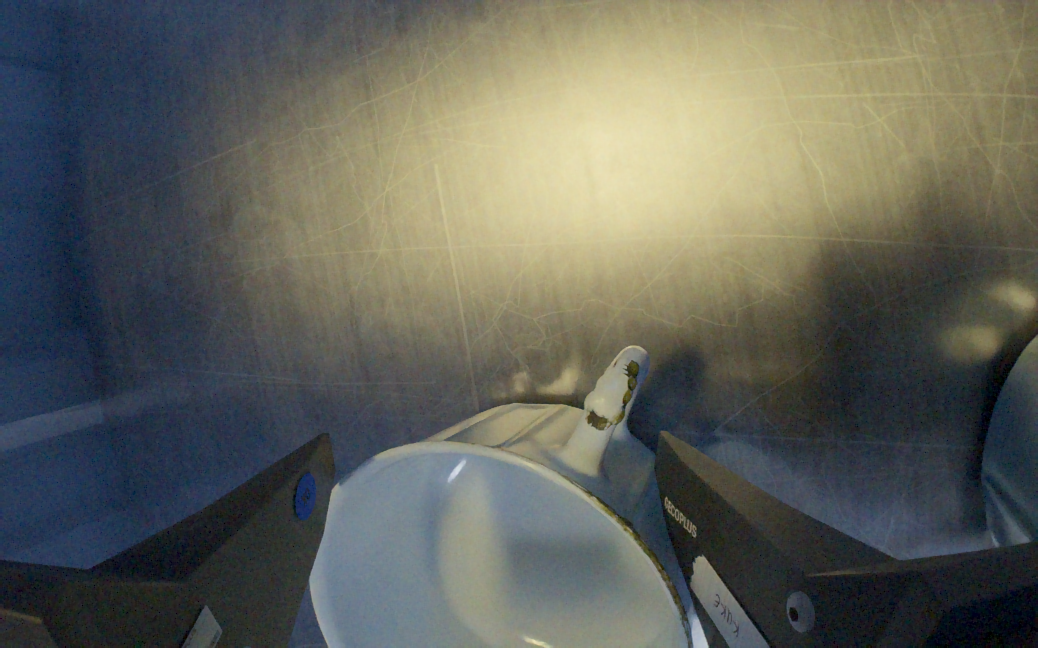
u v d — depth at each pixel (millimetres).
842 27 123
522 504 168
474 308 170
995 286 118
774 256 138
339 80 176
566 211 156
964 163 117
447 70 162
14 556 211
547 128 154
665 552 115
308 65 179
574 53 148
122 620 53
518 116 156
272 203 192
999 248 117
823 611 67
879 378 133
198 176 205
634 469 132
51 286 261
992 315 120
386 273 179
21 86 239
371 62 171
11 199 239
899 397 131
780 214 136
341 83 175
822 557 75
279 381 202
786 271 138
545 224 158
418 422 182
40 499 237
